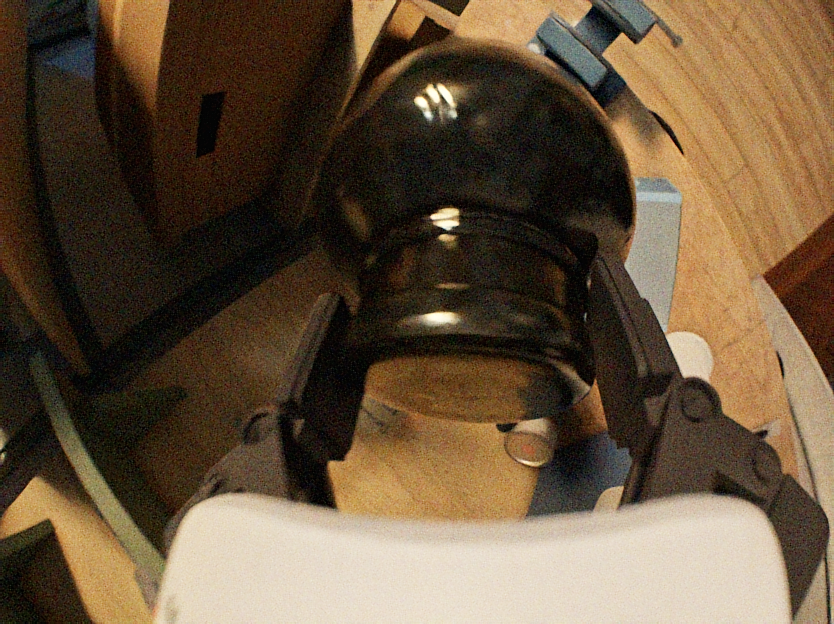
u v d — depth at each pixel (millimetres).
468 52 66
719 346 349
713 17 502
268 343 453
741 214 785
